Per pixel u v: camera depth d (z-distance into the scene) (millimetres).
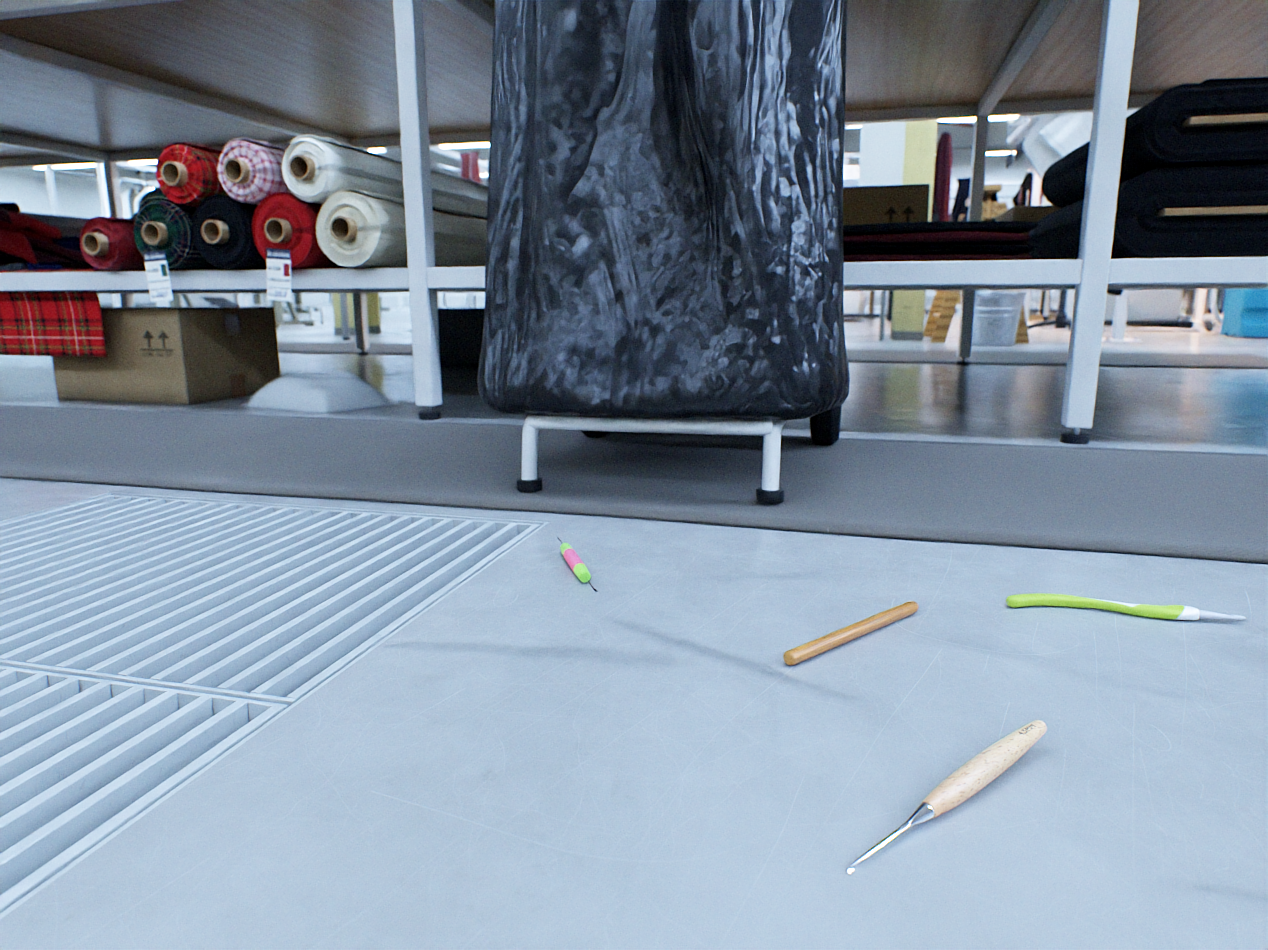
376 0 1830
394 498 1025
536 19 968
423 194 1622
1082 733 482
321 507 1008
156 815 409
